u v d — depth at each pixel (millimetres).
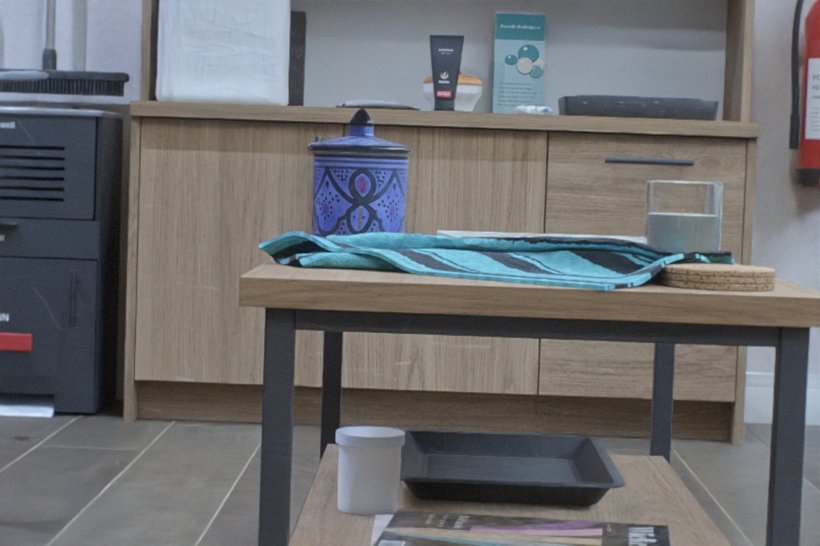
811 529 2664
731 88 3661
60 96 3790
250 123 3458
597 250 1663
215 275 3477
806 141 3644
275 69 3444
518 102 3695
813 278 3791
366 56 3768
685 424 3542
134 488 2802
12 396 3565
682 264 1603
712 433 3542
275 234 3470
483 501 1994
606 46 3760
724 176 3452
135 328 3491
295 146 3460
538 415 3545
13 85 3720
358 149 1876
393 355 3481
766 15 3759
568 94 3767
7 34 3783
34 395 3569
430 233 3466
